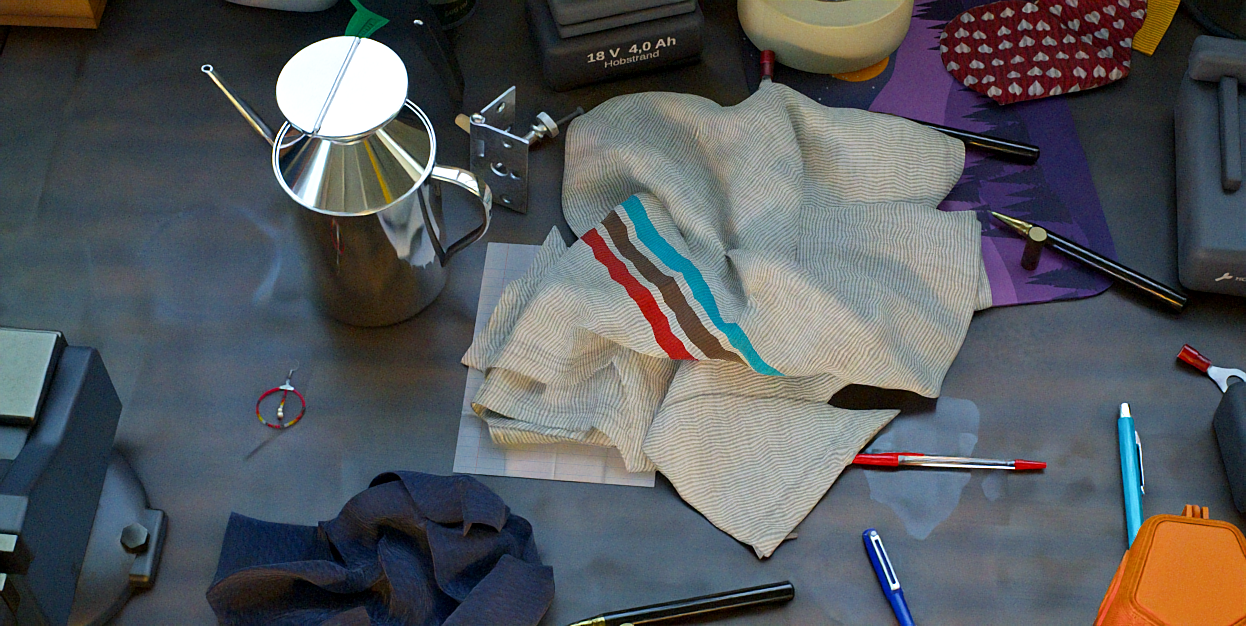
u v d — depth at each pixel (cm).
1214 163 124.3
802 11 132.1
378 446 118.4
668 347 117.4
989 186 129.5
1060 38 135.6
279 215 128.8
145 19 139.3
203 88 135.4
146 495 115.4
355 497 113.0
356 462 117.7
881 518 115.3
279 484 116.8
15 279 125.9
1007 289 124.6
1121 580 93.0
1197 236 121.2
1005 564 113.4
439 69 131.6
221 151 132.0
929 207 126.4
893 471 117.1
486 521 110.9
